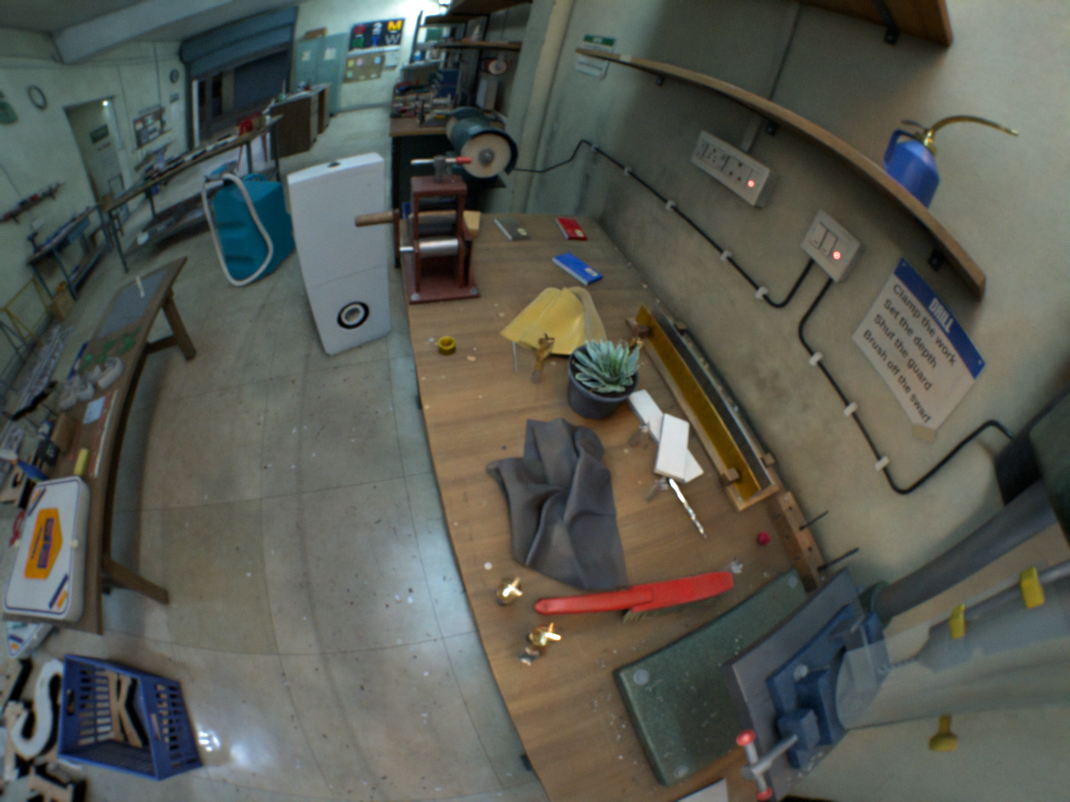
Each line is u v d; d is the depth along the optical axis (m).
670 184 0.809
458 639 1.047
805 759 0.147
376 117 4.713
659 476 0.611
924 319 0.326
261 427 1.322
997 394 0.201
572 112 1.129
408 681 0.921
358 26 3.532
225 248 1.624
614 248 1.051
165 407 1.211
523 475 0.534
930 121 0.166
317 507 1.200
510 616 0.440
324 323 1.469
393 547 1.188
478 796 0.685
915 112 0.183
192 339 1.485
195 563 0.896
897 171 0.228
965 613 0.072
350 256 1.320
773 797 0.133
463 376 0.660
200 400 1.301
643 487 0.593
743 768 0.147
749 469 0.576
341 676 0.867
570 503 0.522
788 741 0.153
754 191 0.555
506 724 0.890
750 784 0.275
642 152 0.866
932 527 0.322
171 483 1.030
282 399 1.425
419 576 1.149
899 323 0.376
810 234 0.474
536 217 1.085
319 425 1.398
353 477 1.306
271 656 0.819
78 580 0.270
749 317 0.692
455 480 0.542
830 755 0.316
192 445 1.167
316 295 1.343
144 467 1.000
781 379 0.642
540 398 0.663
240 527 1.058
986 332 0.210
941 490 0.313
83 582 0.289
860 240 0.410
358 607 1.032
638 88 0.784
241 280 1.827
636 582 0.496
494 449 0.586
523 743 0.333
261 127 1.825
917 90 0.153
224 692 0.633
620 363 0.596
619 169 0.981
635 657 0.427
